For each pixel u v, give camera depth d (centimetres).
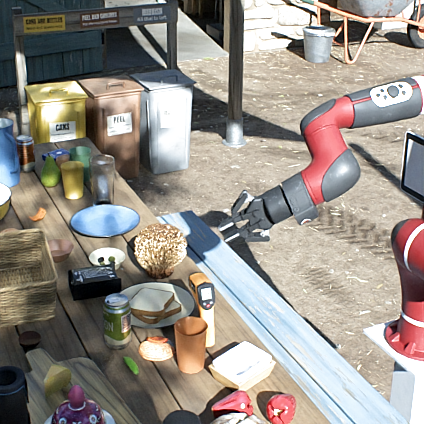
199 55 746.8
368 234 429.1
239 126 538.7
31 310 204.5
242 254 407.8
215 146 541.3
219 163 514.6
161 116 483.0
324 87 662.9
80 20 474.1
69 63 671.9
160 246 222.3
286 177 495.5
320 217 446.7
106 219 259.4
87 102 476.6
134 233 251.6
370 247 416.1
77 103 458.1
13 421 150.6
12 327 204.7
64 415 132.2
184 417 133.2
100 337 201.2
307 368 244.4
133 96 471.3
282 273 391.0
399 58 745.8
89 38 671.8
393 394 245.9
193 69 705.6
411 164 224.5
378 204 462.4
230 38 519.4
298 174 189.8
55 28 469.7
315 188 187.0
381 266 398.6
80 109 460.1
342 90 655.8
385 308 364.4
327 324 352.3
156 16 492.7
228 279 291.0
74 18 472.3
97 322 207.1
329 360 248.2
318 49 722.0
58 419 132.2
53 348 196.8
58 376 178.3
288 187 188.9
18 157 282.5
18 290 219.7
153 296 212.3
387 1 718.9
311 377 241.5
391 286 381.7
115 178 289.6
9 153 277.3
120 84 477.5
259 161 518.5
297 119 591.3
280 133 565.0
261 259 403.4
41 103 450.0
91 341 199.6
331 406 228.7
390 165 515.2
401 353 230.6
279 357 249.2
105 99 464.3
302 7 761.7
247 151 533.7
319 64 724.2
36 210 265.4
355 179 187.3
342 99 194.8
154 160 492.8
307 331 262.0
